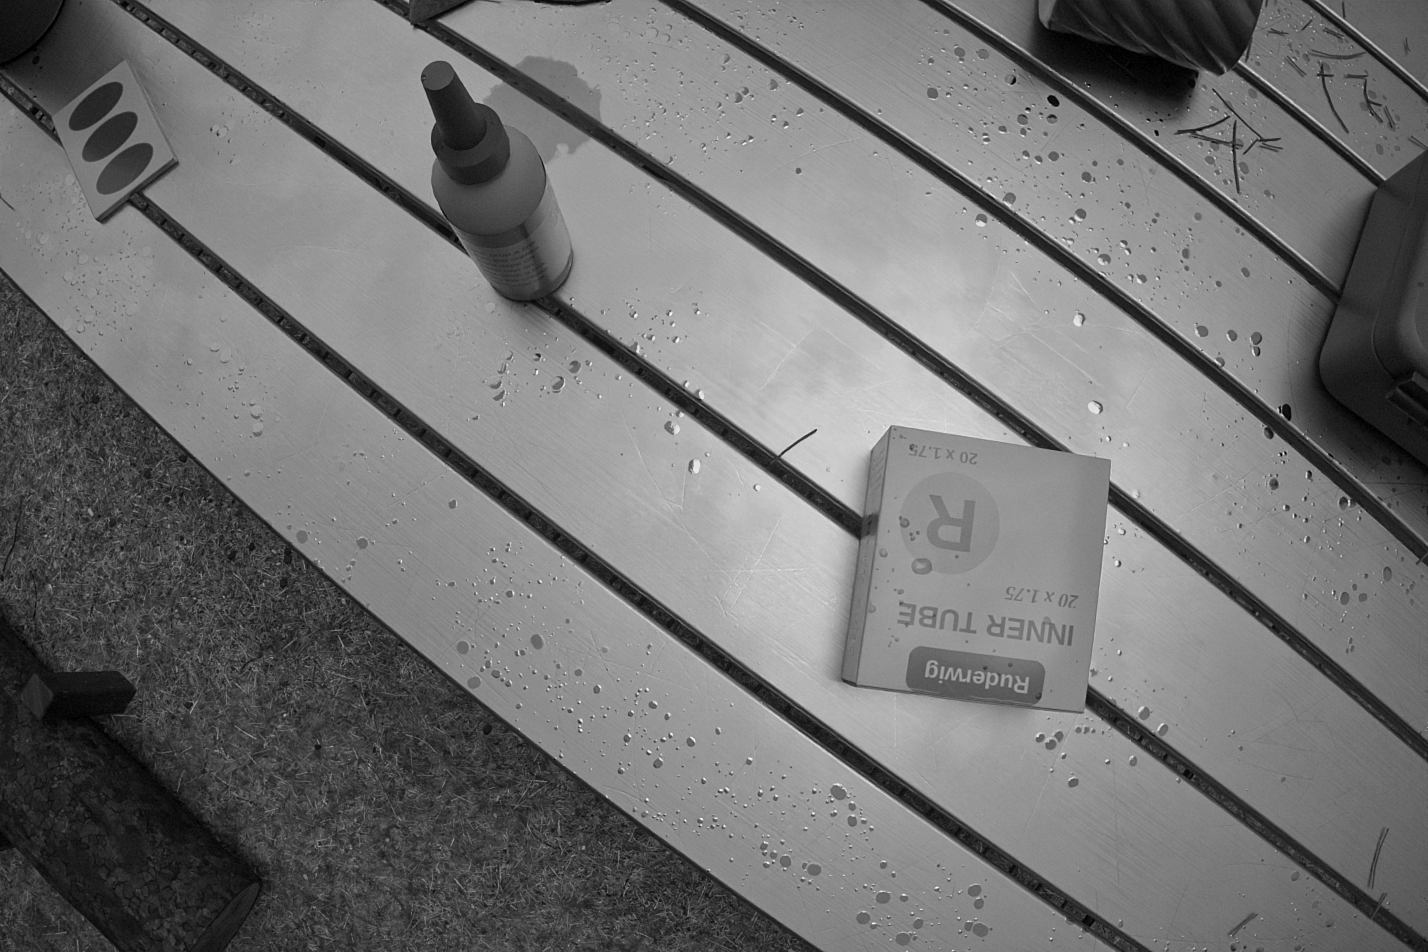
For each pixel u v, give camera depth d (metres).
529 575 0.400
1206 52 0.395
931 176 0.426
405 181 0.427
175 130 0.433
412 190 0.426
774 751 0.389
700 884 1.082
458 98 0.280
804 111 0.431
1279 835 0.383
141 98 0.432
